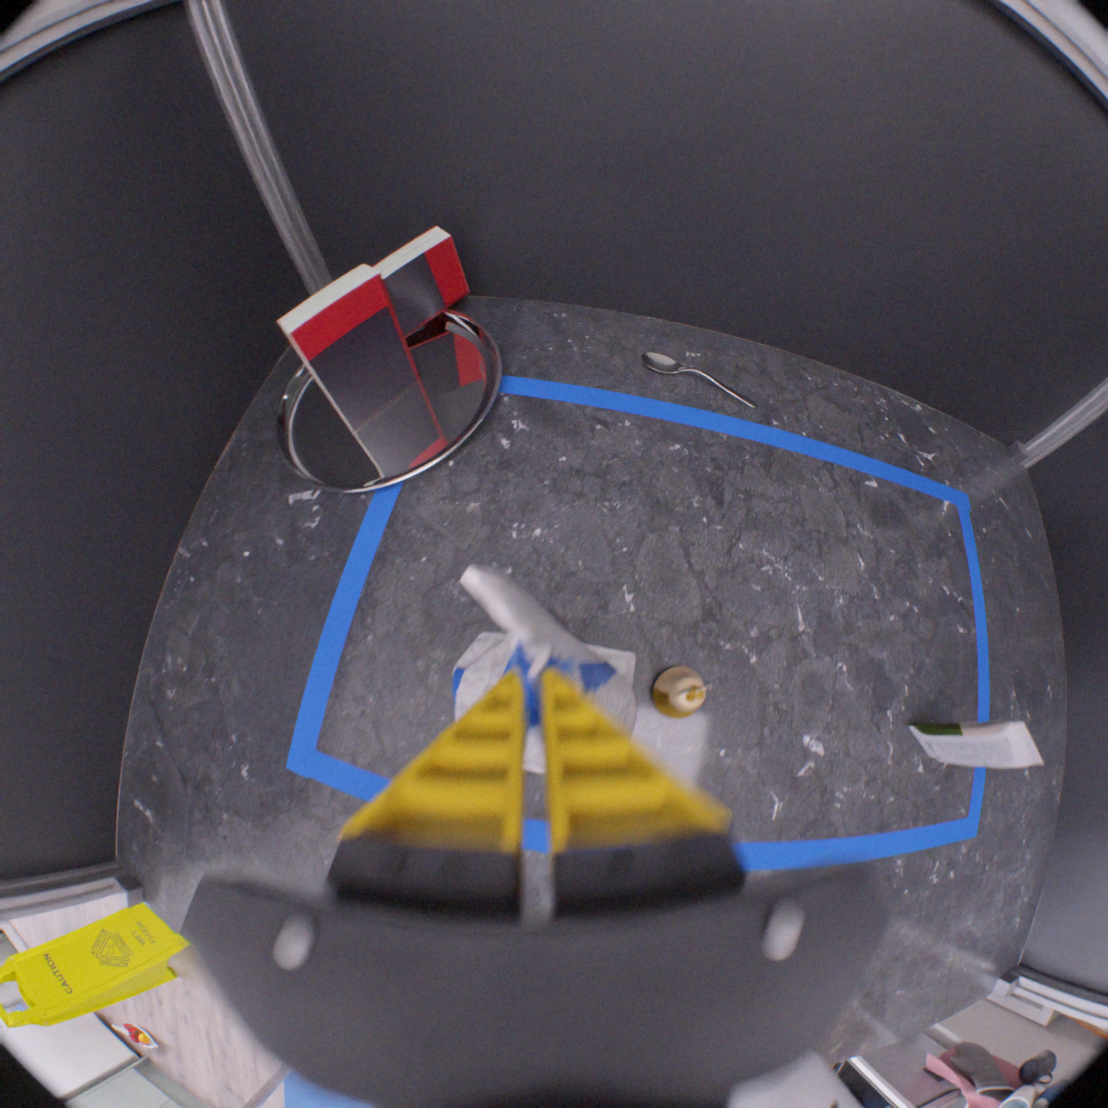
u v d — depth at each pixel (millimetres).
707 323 612
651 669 422
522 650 128
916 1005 189
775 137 298
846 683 407
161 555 441
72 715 267
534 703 116
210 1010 551
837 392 581
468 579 142
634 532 482
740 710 403
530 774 381
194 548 474
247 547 475
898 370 549
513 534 481
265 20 154
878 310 465
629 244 509
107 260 225
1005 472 536
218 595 448
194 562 466
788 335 580
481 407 551
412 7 191
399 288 506
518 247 548
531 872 339
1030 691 371
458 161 413
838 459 528
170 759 356
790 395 572
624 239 503
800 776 369
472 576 142
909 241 341
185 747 366
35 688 214
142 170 202
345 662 422
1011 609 429
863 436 547
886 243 362
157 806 326
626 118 329
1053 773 304
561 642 167
